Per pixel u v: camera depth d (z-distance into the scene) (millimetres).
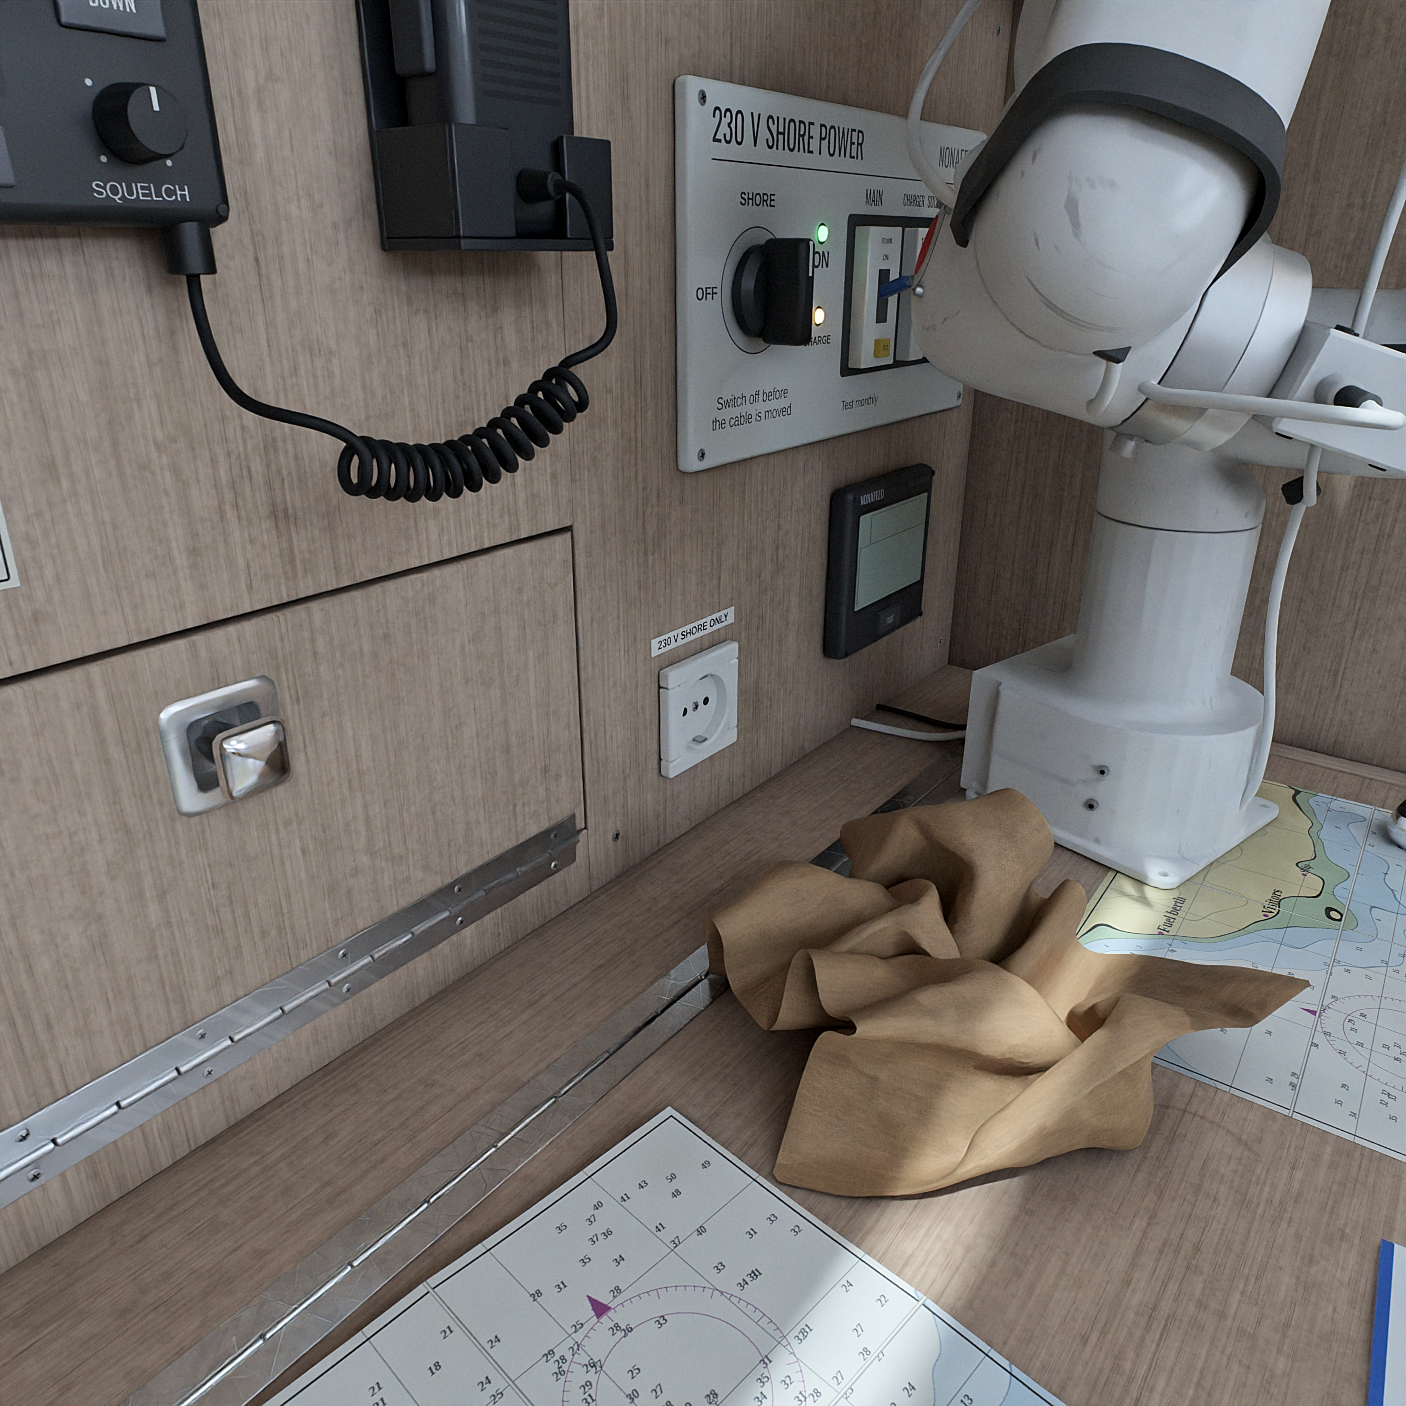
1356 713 670
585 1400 293
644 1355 306
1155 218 295
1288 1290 333
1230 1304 328
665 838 578
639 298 460
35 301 280
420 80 331
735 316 500
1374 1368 307
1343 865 562
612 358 456
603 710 509
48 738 308
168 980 358
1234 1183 371
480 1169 375
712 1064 425
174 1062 366
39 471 290
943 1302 329
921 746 696
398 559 392
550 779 488
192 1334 319
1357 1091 411
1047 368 355
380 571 387
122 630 318
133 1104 358
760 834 591
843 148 537
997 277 326
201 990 369
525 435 341
